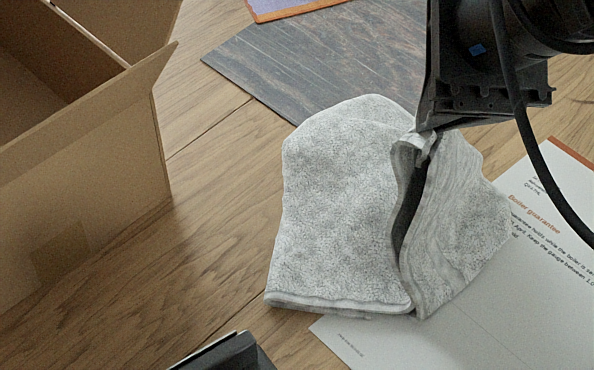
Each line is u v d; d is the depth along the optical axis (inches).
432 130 26.01
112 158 28.96
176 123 34.49
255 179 32.78
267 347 28.61
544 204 31.94
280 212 31.86
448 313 29.27
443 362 28.20
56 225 28.86
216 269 30.42
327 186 30.83
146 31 28.11
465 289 29.82
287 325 29.09
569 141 33.77
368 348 28.52
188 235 31.29
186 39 37.34
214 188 32.54
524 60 21.24
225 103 35.11
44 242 28.91
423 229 28.45
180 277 30.24
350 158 30.86
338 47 36.84
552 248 30.79
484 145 33.68
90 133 27.60
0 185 25.65
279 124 34.41
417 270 28.68
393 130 31.75
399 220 28.46
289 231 30.51
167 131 34.24
